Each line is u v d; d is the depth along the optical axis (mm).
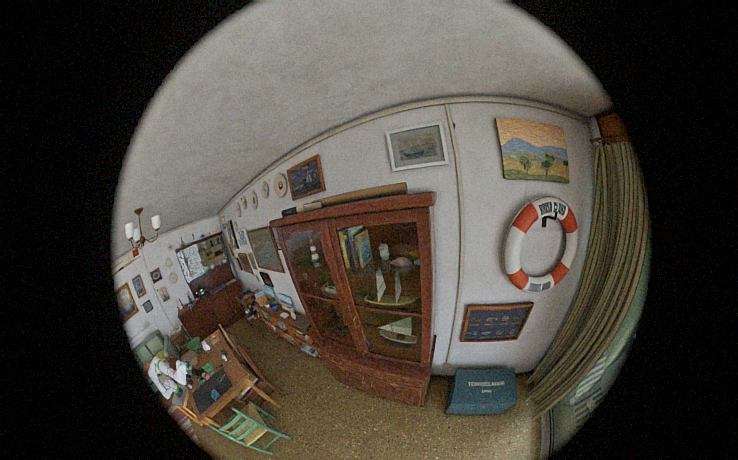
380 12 109
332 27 146
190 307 1382
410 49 276
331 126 854
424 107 668
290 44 163
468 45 200
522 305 749
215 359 770
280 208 1336
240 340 1886
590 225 413
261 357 1636
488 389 769
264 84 290
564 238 552
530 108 412
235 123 415
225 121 355
